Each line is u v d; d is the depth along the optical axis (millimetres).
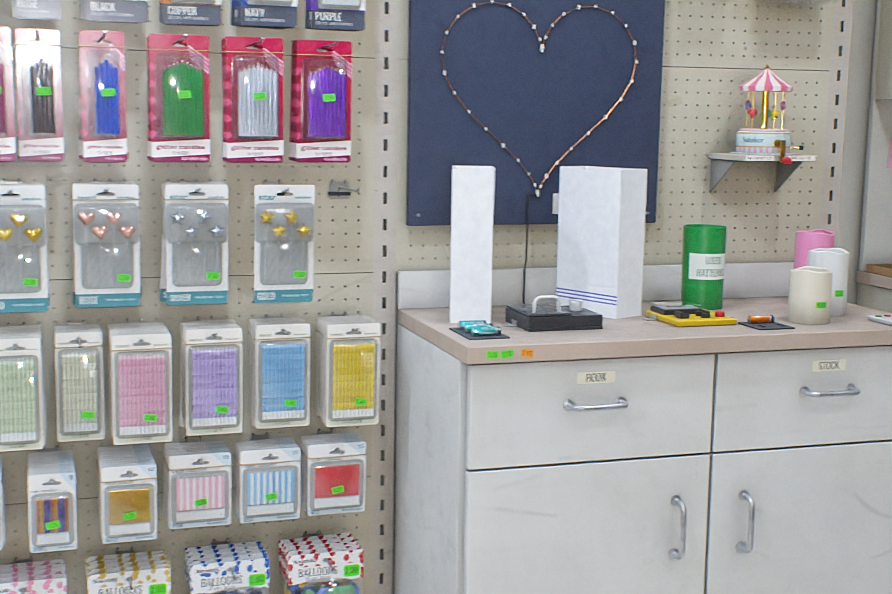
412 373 2334
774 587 2296
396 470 2459
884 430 2321
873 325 2308
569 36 2427
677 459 2197
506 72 2399
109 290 2155
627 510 2181
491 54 2384
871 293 3106
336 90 2218
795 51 2604
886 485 2340
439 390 2178
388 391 2439
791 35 2596
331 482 2321
